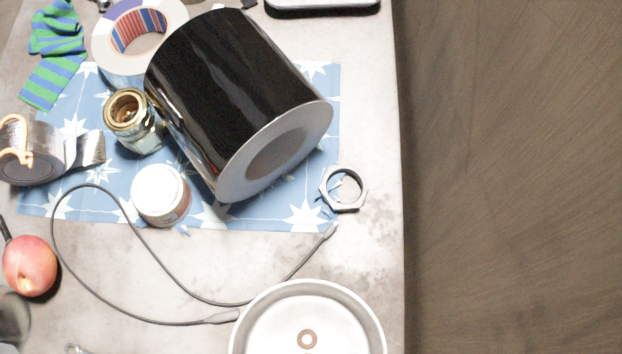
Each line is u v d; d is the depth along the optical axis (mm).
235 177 448
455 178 394
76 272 502
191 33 437
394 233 525
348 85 589
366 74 595
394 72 597
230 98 414
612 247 163
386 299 499
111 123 487
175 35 439
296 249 517
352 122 572
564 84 211
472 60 353
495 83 306
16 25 629
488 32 316
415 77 557
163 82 444
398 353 479
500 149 297
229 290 501
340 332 472
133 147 525
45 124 487
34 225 520
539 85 239
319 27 620
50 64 596
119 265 507
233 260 512
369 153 558
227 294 499
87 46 610
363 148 560
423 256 491
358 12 630
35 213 524
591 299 175
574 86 200
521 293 251
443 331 398
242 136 406
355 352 463
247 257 514
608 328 155
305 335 472
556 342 201
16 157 459
